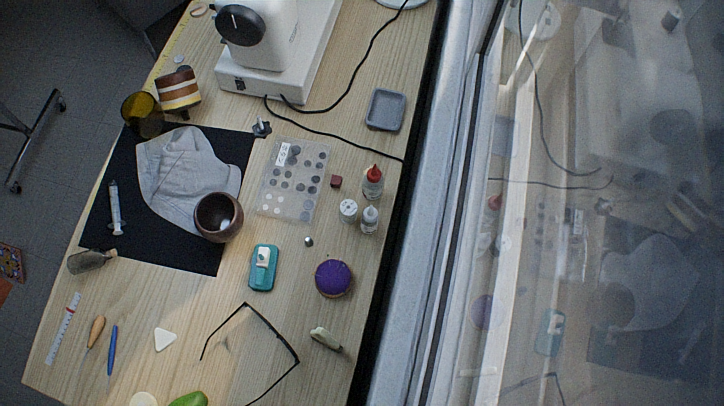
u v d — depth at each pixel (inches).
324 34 39.12
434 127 23.72
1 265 61.64
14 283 62.15
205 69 40.51
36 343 30.80
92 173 69.54
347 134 37.95
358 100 39.25
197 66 40.65
